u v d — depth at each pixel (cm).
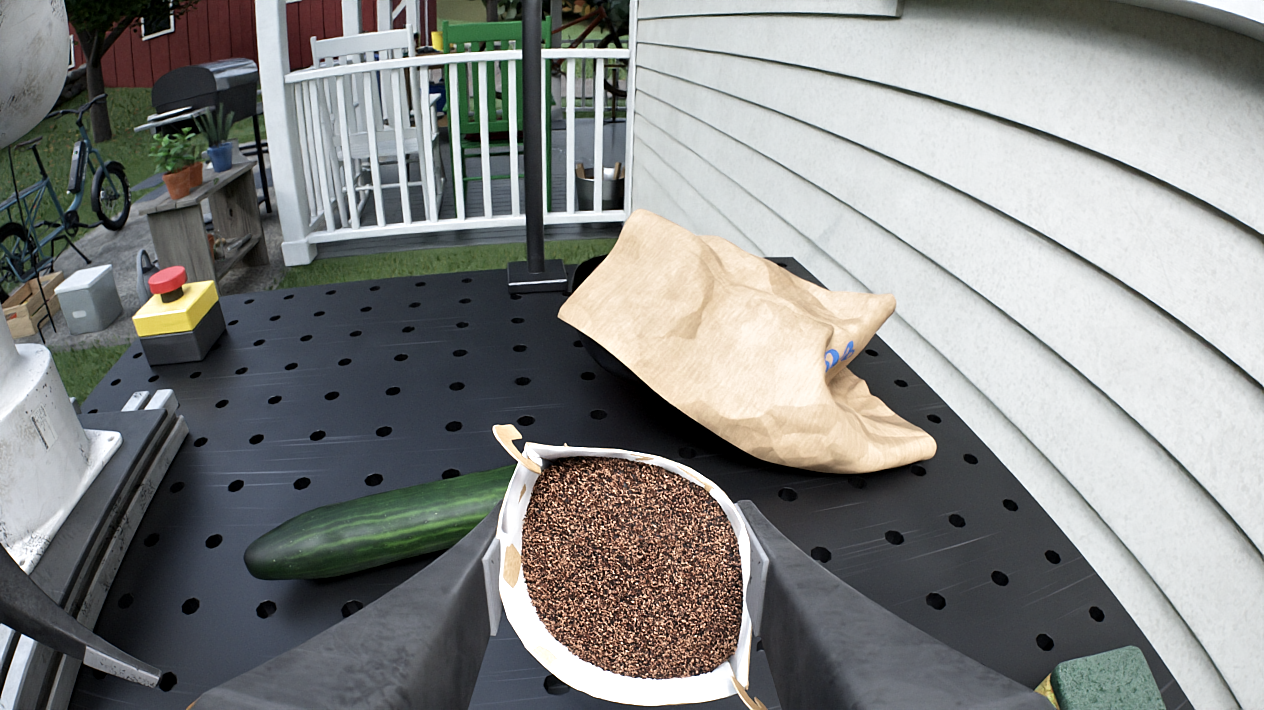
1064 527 49.0
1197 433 33.0
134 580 25.6
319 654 6.3
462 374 46.2
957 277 66.2
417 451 38.0
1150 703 17.0
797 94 101.4
